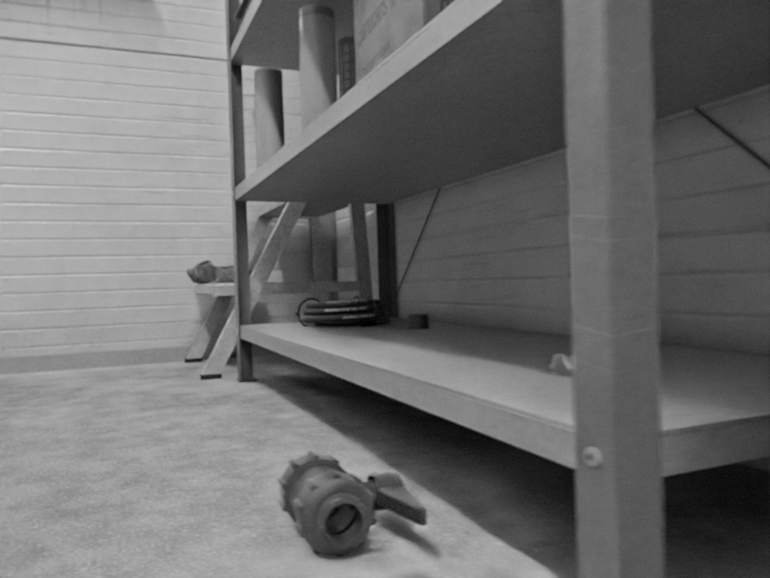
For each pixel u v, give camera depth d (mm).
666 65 614
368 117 774
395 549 534
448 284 1380
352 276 1938
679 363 658
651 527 374
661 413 427
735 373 583
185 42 1934
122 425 1053
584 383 385
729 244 747
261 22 1266
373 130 842
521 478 712
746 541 528
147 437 963
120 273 1868
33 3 1779
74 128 1819
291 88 2060
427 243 1466
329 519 584
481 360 731
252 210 2013
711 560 496
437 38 550
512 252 1156
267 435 952
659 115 809
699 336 789
